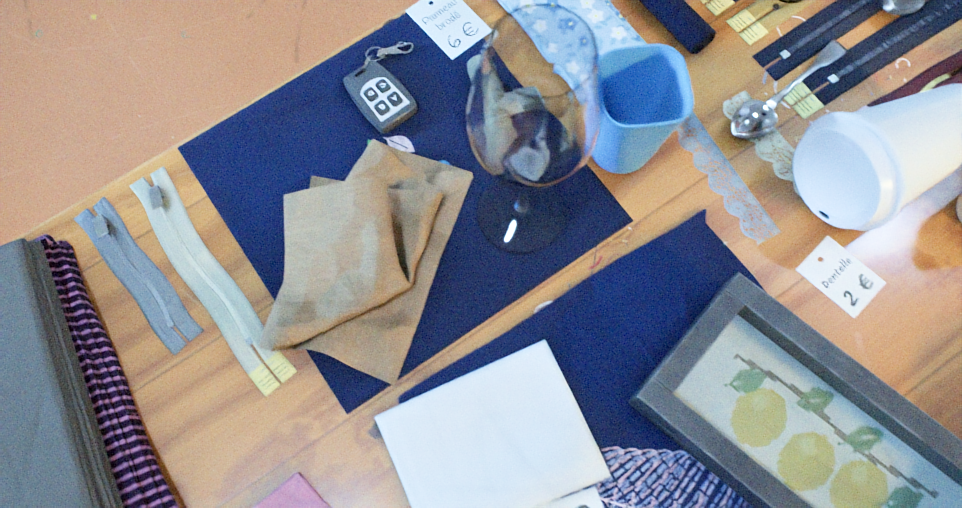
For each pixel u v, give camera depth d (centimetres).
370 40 65.1
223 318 58.0
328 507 53.4
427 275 58.4
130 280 59.1
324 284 55.5
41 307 53.7
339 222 55.4
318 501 53.3
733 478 50.1
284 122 63.0
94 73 153.0
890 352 55.9
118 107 150.5
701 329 52.6
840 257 58.1
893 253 58.2
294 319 54.1
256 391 56.3
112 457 52.7
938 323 56.4
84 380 53.9
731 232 59.0
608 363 55.8
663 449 53.8
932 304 56.9
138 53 154.1
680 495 52.9
